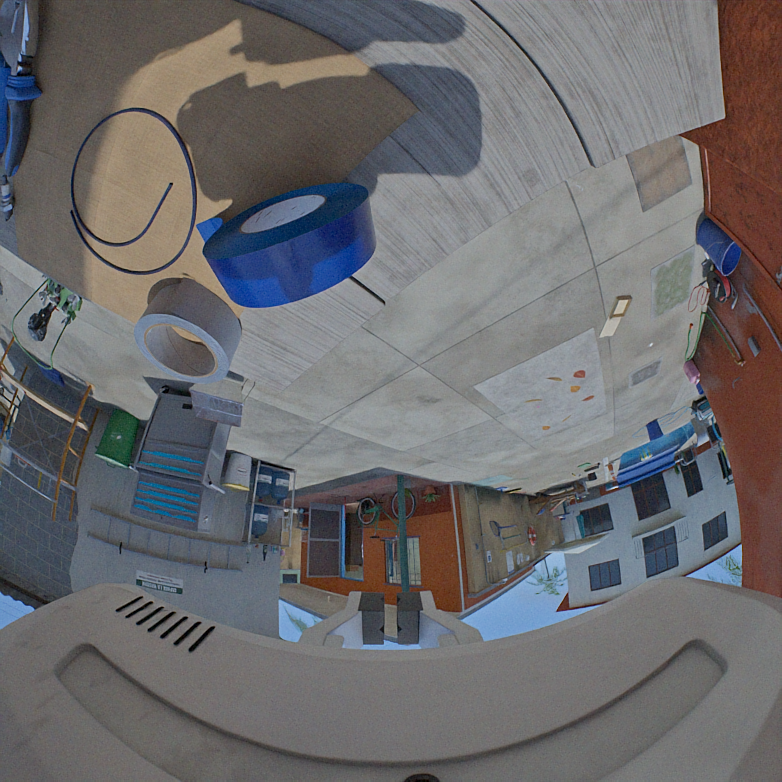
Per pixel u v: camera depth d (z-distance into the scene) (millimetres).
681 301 1108
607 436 3366
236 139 109
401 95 99
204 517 1516
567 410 2419
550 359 1688
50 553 849
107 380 1662
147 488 1390
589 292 1181
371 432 2620
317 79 85
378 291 237
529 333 1475
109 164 79
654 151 439
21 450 965
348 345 1536
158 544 2149
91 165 68
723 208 358
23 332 851
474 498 5191
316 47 64
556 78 70
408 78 90
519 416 2458
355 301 245
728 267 569
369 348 1566
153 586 1820
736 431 970
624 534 8359
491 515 5473
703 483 6139
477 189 156
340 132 119
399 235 190
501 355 1653
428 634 70
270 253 97
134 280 182
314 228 98
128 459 2083
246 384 1831
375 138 124
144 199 122
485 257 1059
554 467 4692
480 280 1166
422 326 1426
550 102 89
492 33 50
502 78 82
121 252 153
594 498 9768
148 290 197
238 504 3190
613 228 843
